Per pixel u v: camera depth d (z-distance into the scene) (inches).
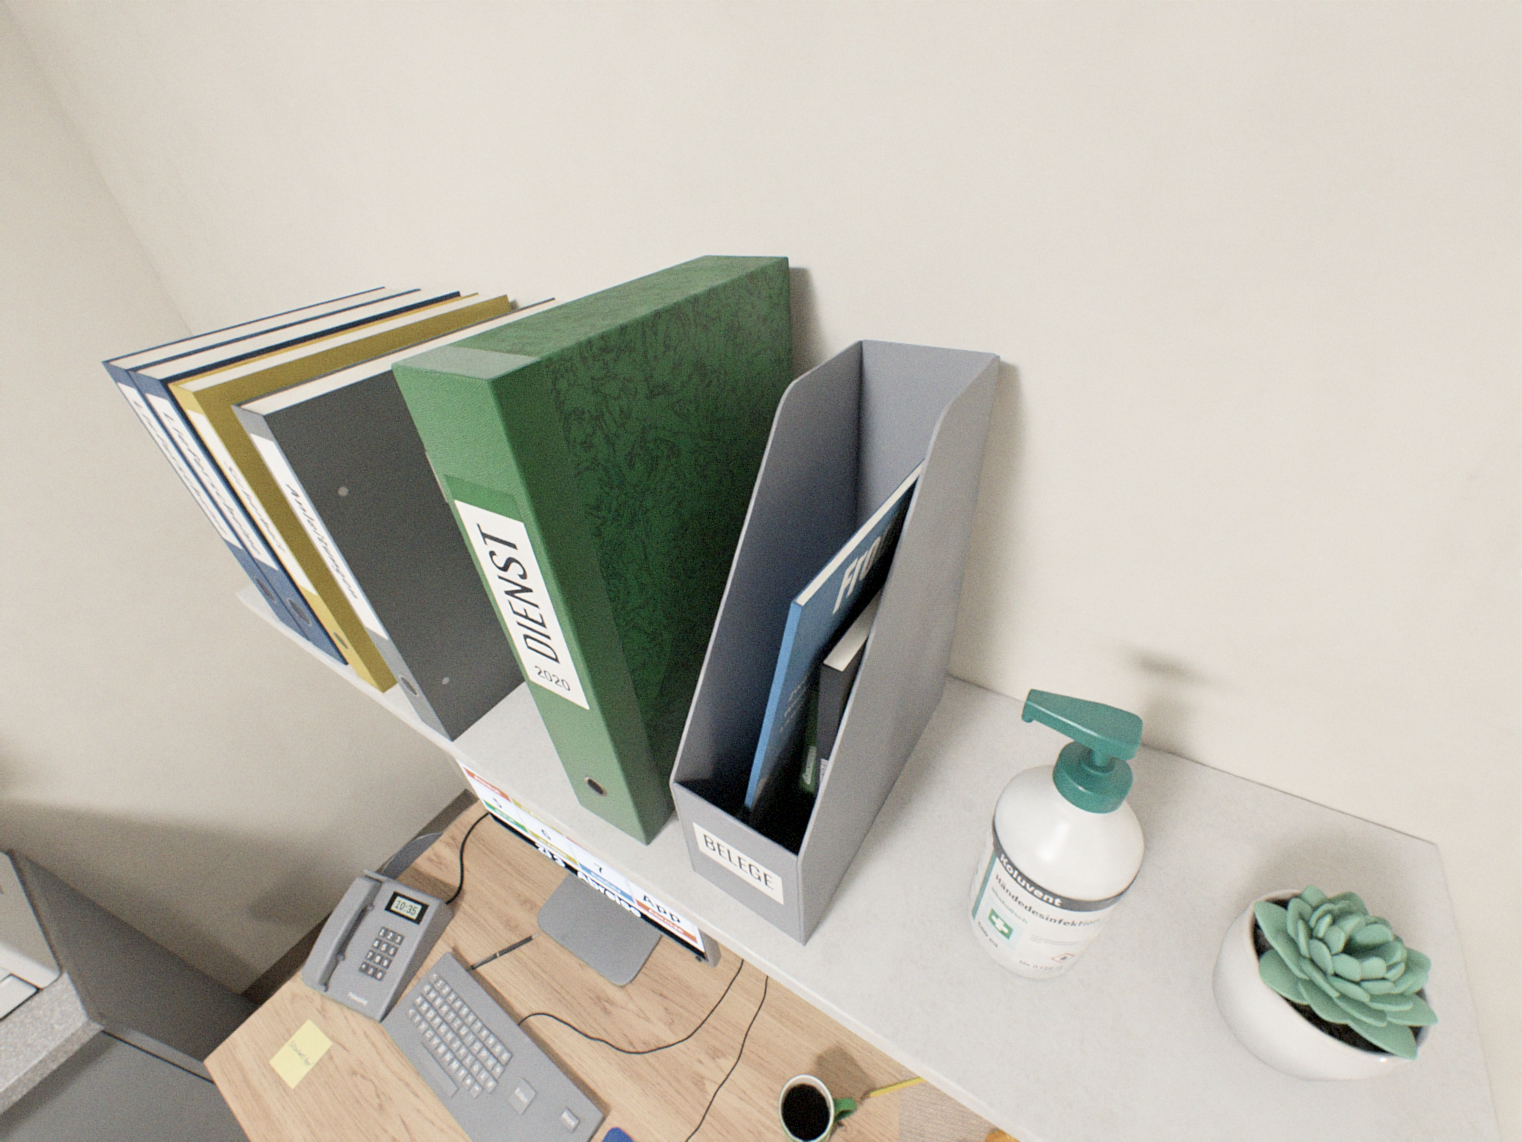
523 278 23.32
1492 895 15.51
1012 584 18.74
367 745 70.82
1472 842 15.11
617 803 16.93
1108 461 15.26
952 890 15.96
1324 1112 11.55
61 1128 36.81
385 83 21.78
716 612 17.58
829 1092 32.56
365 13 20.53
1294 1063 11.41
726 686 15.24
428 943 43.29
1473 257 10.03
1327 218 10.81
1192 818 16.91
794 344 18.42
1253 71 10.35
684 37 15.33
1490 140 9.25
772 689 11.00
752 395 16.17
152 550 49.30
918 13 12.51
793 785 18.81
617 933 43.36
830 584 10.19
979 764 19.01
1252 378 12.72
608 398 11.66
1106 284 13.29
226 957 62.78
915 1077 35.47
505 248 22.98
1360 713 15.04
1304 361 12.09
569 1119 34.51
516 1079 36.45
